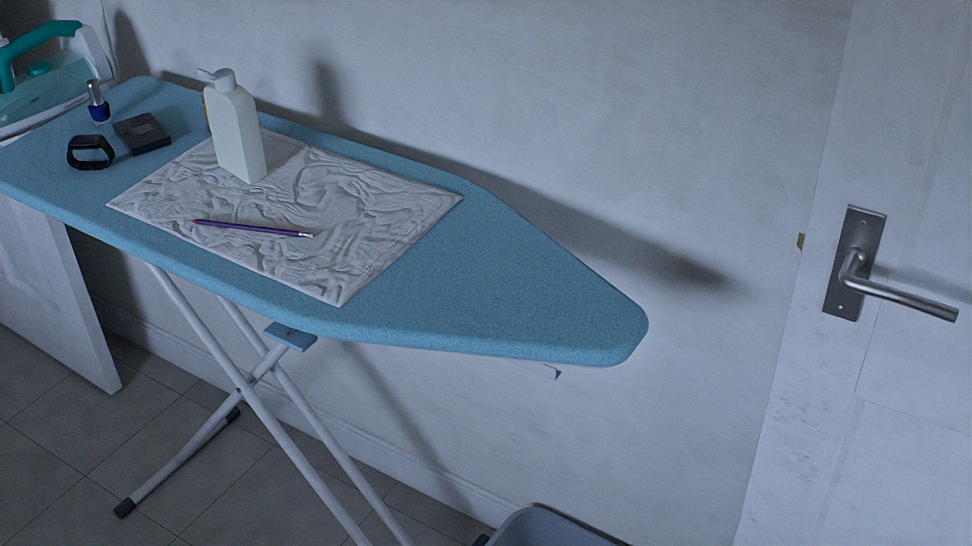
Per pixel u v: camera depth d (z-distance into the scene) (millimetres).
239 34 1576
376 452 2053
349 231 1288
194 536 1954
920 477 1166
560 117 1311
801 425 1215
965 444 1112
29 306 2286
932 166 944
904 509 1208
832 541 1316
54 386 2310
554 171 1370
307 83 1551
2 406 2255
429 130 1460
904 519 1218
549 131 1334
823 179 1008
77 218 1334
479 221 1306
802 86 1093
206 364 2269
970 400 1063
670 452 1563
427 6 1329
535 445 1752
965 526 1175
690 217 1284
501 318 1145
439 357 1764
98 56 1638
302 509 2010
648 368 1484
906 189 964
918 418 1125
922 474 1162
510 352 1114
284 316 1163
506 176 1425
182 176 1406
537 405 1684
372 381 1932
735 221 1247
